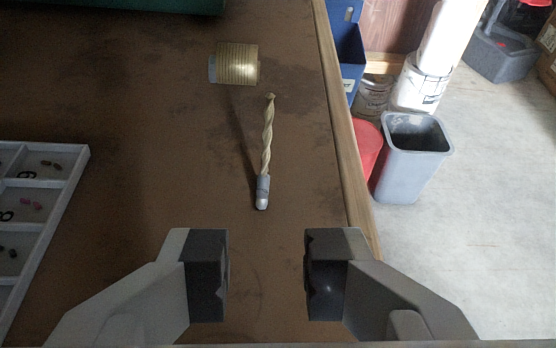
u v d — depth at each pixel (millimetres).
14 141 230
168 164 240
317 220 219
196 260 84
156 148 248
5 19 345
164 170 236
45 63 303
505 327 1120
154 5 355
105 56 317
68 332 62
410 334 63
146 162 239
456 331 63
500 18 2367
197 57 328
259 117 279
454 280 1213
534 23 2486
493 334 1102
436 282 1202
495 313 1147
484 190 1499
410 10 1385
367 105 1679
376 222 1345
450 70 1297
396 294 73
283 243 207
